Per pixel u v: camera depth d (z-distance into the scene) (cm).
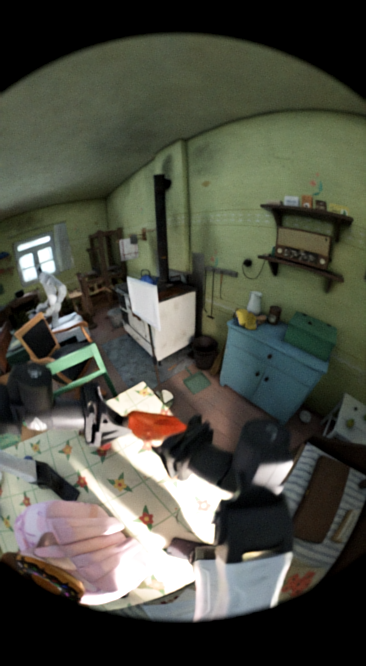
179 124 72.6
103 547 9.3
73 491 28.2
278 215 82.0
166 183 135.7
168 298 152.7
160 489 34.6
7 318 218.1
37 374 16.8
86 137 66.8
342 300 74.8
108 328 264.2
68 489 28.3
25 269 242.4
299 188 65.7
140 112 51.0
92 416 21.1
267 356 100.9
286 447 10.6
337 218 49.4
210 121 65.7
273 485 9.5
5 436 81.2
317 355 80.1
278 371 100.2
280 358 96.0
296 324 86.9
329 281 68.6
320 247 63.6
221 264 148.2
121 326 267.8
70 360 76.6
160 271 186.2
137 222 229.7
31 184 105.8
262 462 9.8
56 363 71.2
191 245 167.2
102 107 34.9
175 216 156.0
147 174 166.1
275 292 116.8
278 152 58.9
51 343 128.5
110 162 132.9
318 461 46.9
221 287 159.2
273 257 95.2
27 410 16.1
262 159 71.0
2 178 55.3
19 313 261.0
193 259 173.4
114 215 285.0
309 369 80.1
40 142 43.7
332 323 85.5
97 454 43.1
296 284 100.2
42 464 26.0
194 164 113.8
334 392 92.6
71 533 7.8
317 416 107.9
